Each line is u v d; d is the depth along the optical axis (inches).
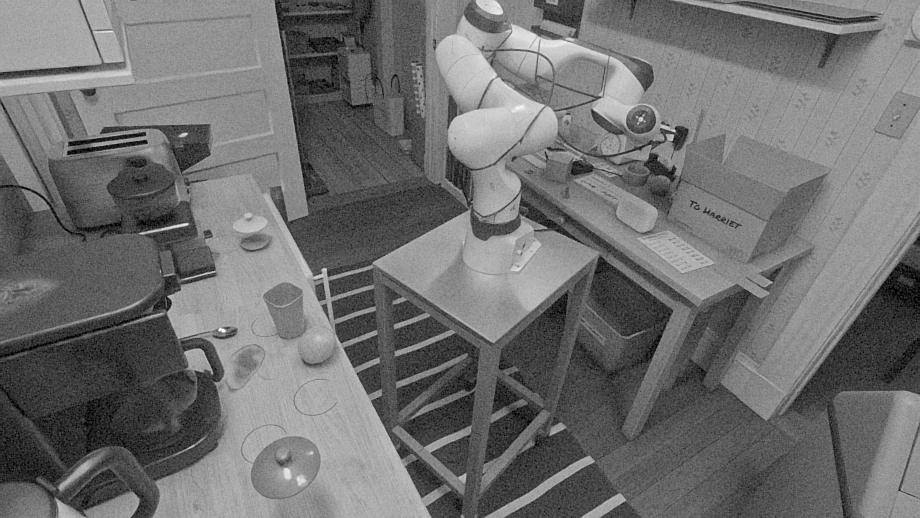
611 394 78.56
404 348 84.10
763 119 64.93
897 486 37.68
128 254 24.56
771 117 63.99
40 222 48.28
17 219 46.11
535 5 92.00
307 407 32.39
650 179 75.97
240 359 35.37
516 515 61.89
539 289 44.54
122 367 22.76
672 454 70.30
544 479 66.01
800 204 57.54
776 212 54.36
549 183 73.05
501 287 44.49
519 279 45.59
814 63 58.15
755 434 73.80
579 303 53.21
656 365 62.59
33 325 20.32
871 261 58.03
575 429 72.88
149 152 46.28
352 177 135.29
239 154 99.23
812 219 63.05
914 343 78.40
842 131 57.57
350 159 144.59
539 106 40.21
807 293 65.38
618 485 66.05
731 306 76.77
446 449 68.89
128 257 24.36
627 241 61.10
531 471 66.85
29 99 76.36
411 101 165.49
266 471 23.46
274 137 102.25
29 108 76.81
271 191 84.59
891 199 54.76
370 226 115.40
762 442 72.72
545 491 64.65
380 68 170.89
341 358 36.00
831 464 45.04
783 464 55.00
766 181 62.20
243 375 34.22
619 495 64.73
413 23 149.15
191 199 53.36
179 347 23.79
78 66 30.71
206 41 85.92
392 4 157.96
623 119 46.15
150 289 22.51
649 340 80.42
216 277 42.80
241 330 37.78
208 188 55.52
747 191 54.77
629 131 46.16
